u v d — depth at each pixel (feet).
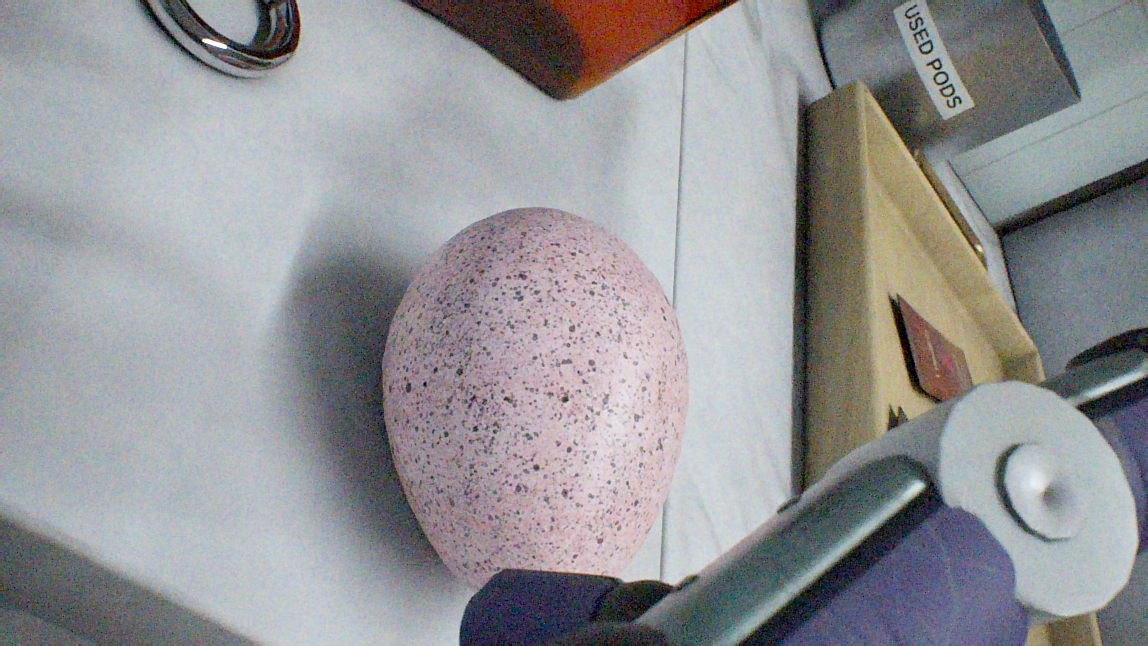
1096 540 0.238
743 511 1.048
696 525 0.966
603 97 1.141
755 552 0.222
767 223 1.398
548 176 0.985
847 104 1.646
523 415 0.576
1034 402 0.249
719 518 1.004
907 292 1.729
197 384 0.590
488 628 0.361
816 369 1.284
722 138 1.381
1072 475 0.241
